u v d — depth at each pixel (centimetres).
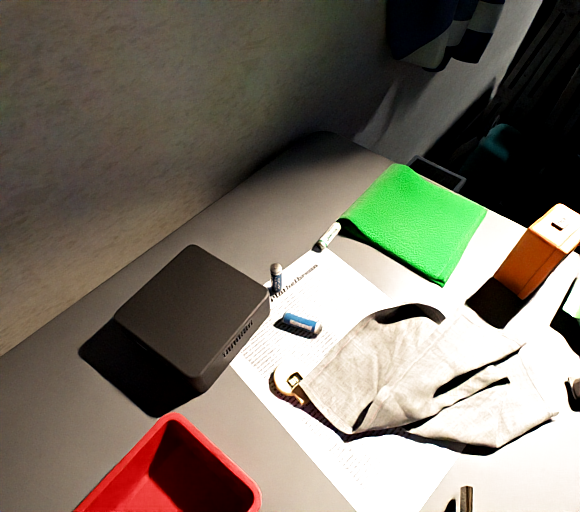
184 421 36.1
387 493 36.9
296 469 38.1
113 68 39.5
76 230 46.3
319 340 46.8
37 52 33.5
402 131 118.1
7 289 43.2
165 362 40.8
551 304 50.2
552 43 131.3
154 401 42.0
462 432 39.2
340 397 42.4
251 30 51.0
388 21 74.9
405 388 40.1
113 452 38.8
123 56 39.6
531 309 49.7
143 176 50.0
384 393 40.2
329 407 41.5
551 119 133.6
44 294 47.5
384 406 39.6
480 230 58.2
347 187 63.7
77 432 39.9
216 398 42.3
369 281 52.2
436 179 116.0
